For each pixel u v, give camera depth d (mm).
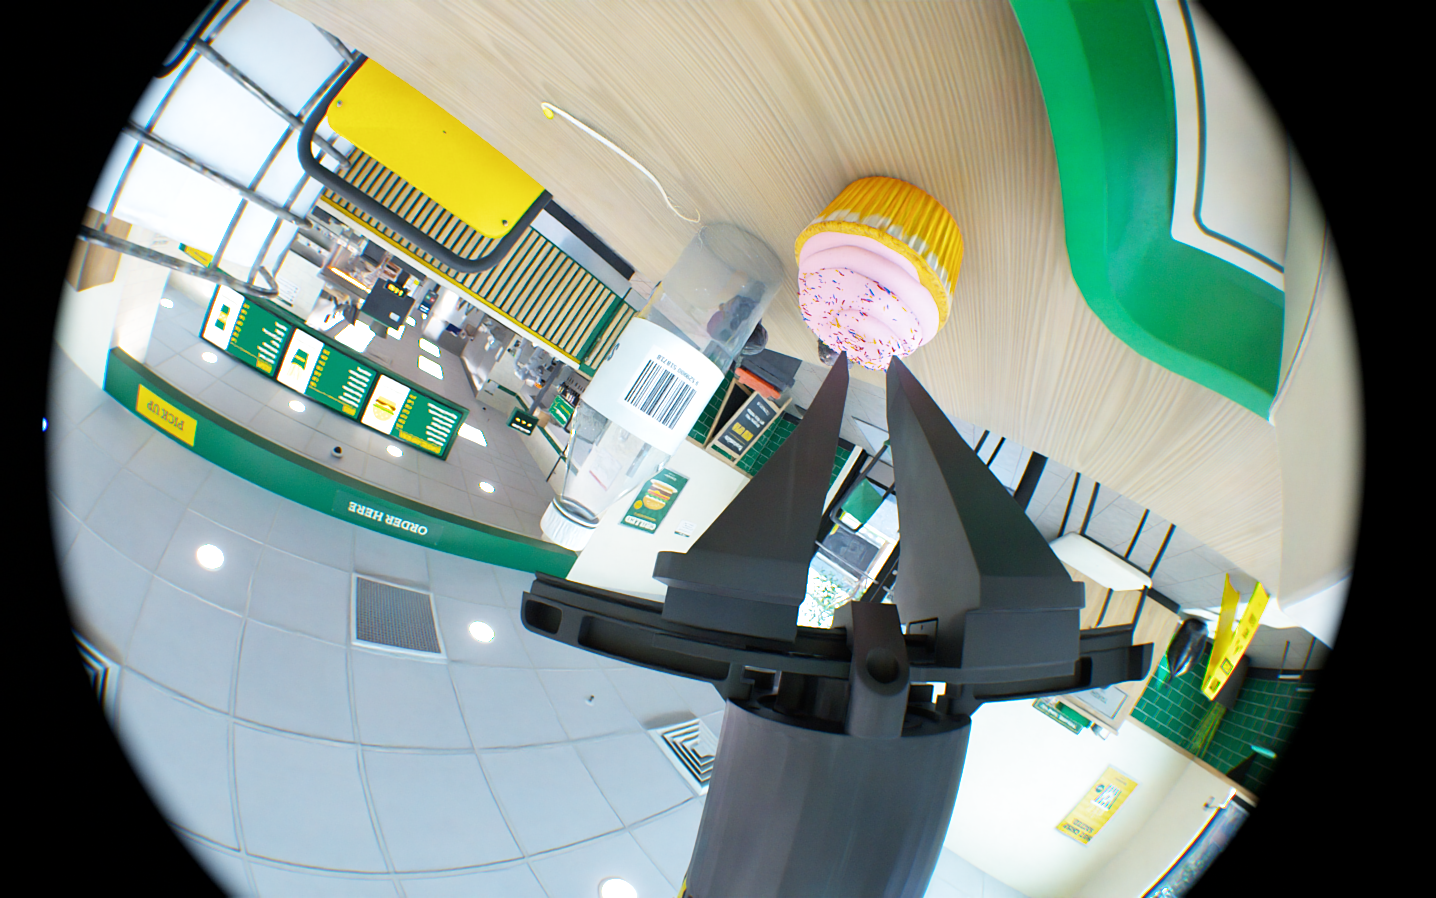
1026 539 59
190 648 452
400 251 1753
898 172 102
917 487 90
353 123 255
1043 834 1306
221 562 904
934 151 85
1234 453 57
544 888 802
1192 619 1148
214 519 1006
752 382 1810
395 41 109
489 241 2123
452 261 445
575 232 2499
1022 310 118
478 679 1793
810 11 60
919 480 88
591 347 2915
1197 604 1035
